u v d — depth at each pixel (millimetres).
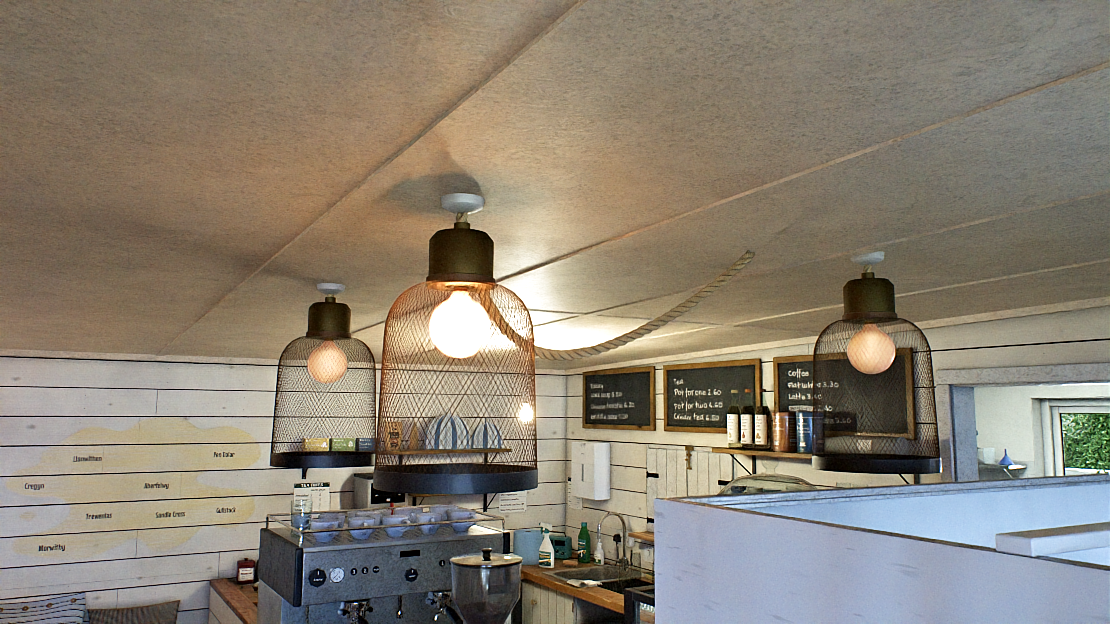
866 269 2137
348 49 985
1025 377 3113
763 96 1134
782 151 1357
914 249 2101
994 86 1108
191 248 2012
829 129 1260
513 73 1038
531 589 4985
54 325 3354
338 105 1151
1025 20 930
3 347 4138
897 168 1451
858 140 1309
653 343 4242
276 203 1631
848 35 962
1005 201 1667
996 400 6771
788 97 1138
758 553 1013
